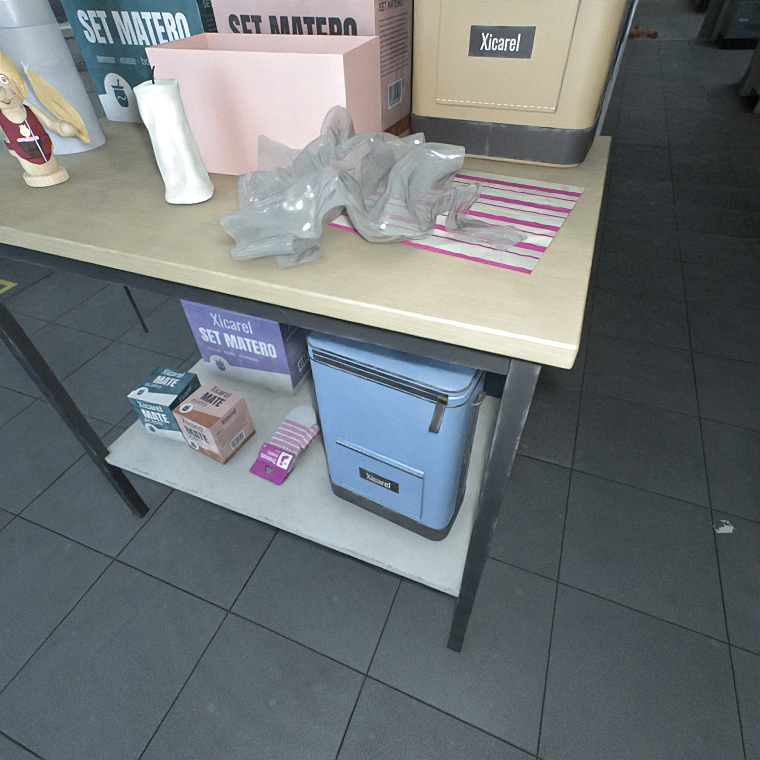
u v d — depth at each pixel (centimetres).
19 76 52.3
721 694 80.7
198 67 52.0
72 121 57.4
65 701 82.7
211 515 108.4
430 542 78.7
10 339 72.1
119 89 75.3
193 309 98.2
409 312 36.4
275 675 84.3
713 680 82.2
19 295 181.4
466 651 86.2
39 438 127.5
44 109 63.3
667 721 78.1
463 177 56.6
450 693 81.5
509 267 40.8
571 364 33.7
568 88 52.2
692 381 136.2
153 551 102.4
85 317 169.4
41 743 78.6
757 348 145.9
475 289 38.5
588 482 112.0
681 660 84.4
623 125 318.0
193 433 89.3
